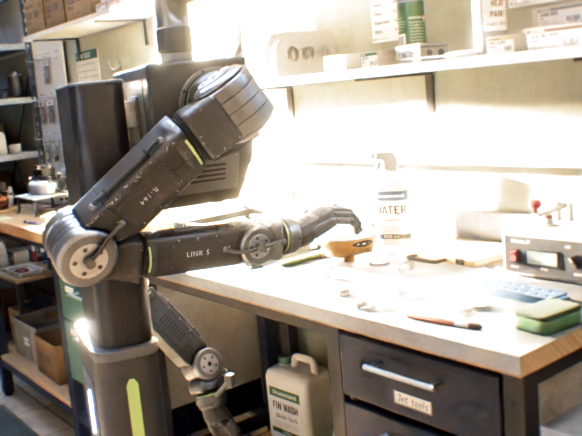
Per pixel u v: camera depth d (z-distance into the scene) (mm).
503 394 1201
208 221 2135
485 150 1793
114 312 1222
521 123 1707
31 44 4077
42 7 3320
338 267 1789
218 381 1557
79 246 1078
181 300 2435
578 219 1645
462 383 1261
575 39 1410
